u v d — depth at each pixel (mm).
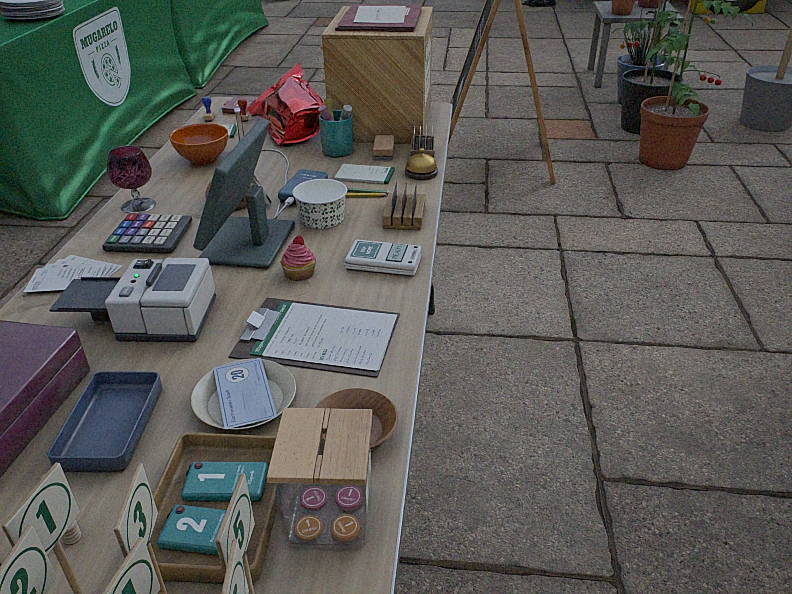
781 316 2425
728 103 4191
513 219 3036
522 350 2289
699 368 2203
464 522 1733
